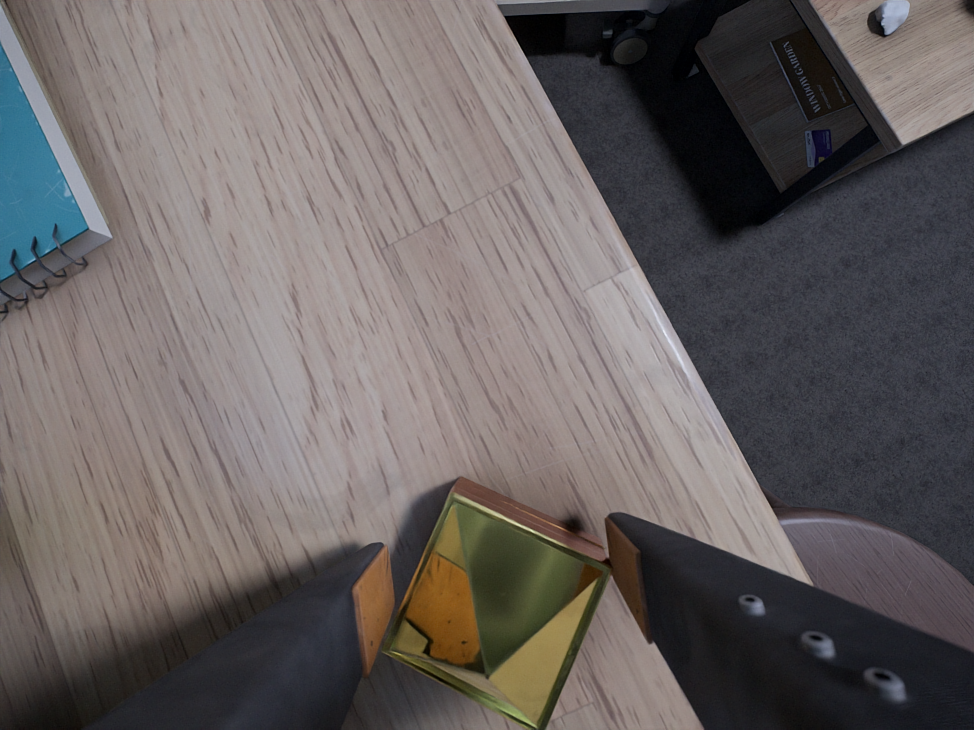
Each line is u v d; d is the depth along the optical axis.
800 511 0.383
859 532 0.371
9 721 0.134
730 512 0.119
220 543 0.132
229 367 0.136
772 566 0.117
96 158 0.146
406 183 0.135
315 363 0.133
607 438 0.124
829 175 0.827
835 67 0.691
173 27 0.147
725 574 0.068
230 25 0.145
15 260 0.134
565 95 1.150
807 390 1.040
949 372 1.015
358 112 0.138
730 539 0.119
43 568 0.136
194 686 0.057
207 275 0.139
